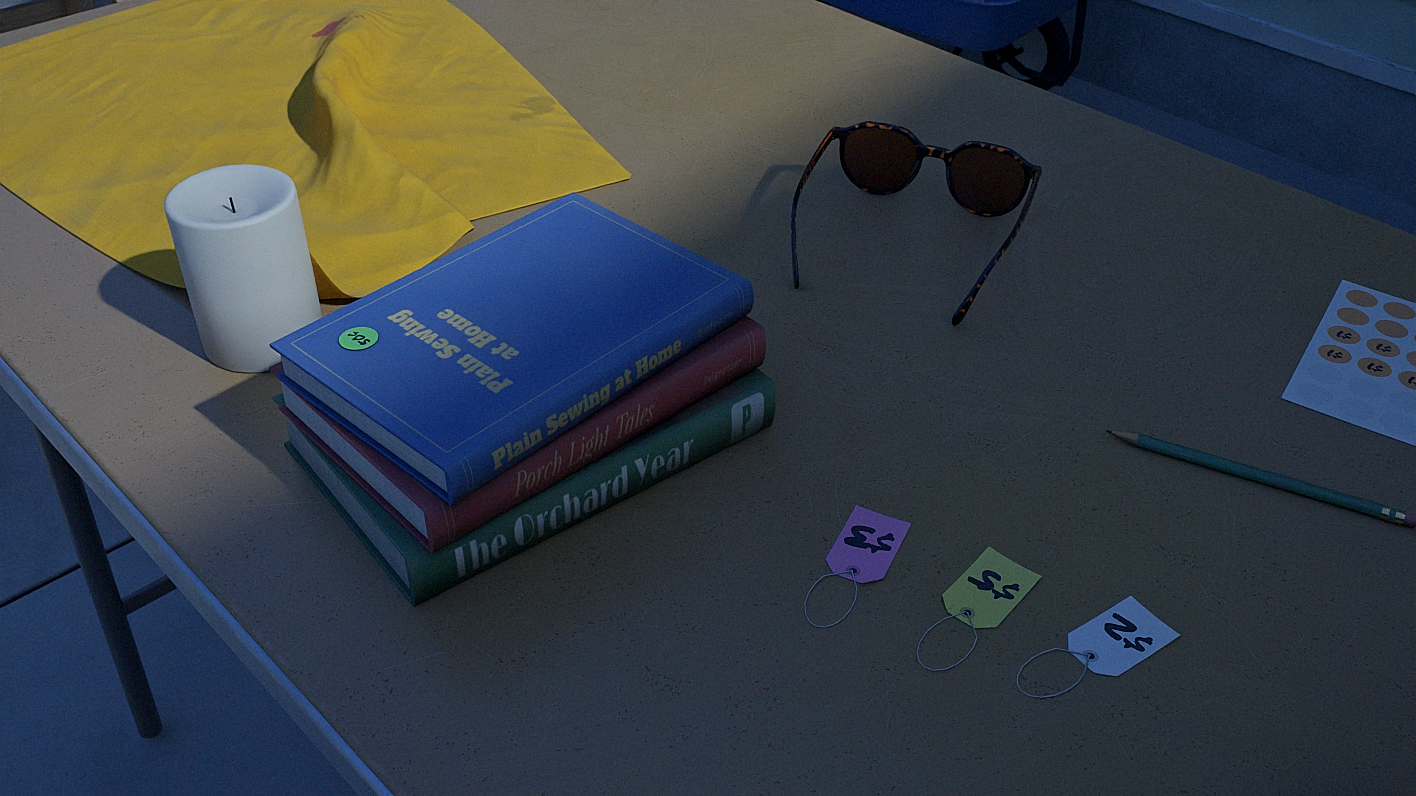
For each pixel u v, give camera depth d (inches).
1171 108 105.40
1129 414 28.98
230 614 24.11
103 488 27.01
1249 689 23.01
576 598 24.38
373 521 24.55
